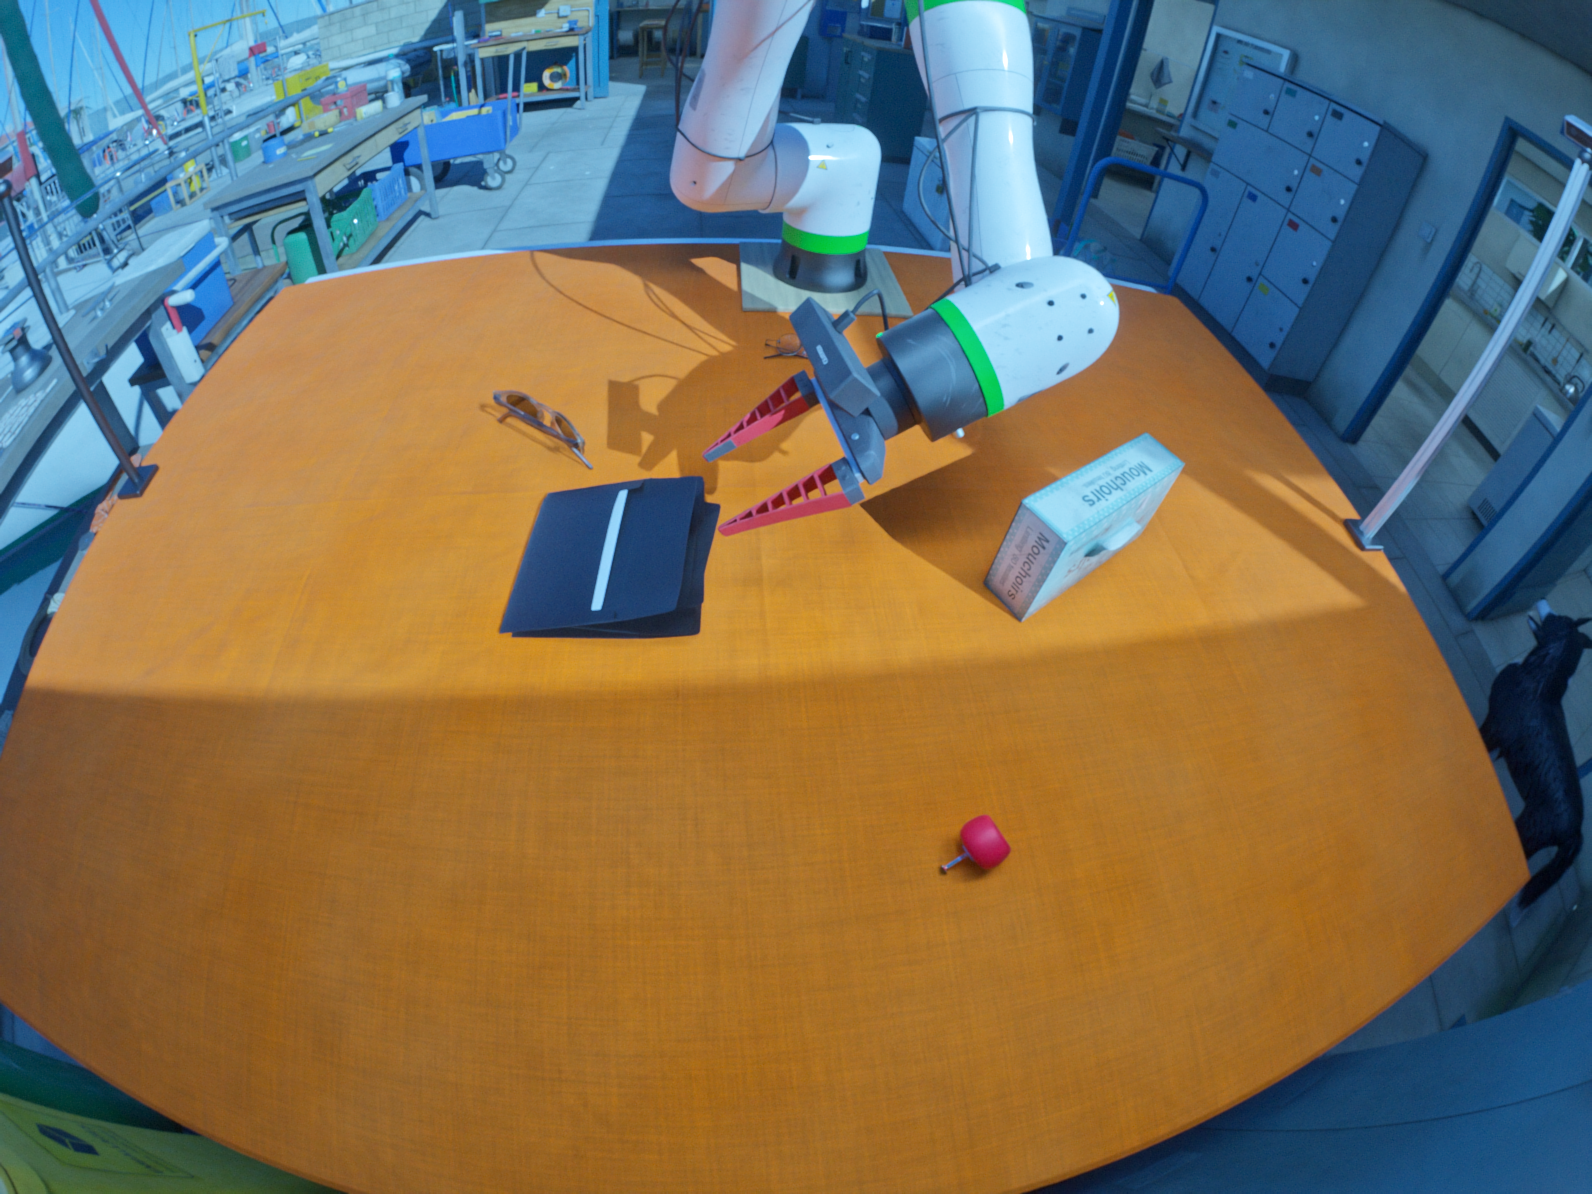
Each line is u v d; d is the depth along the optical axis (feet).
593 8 15.975
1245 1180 1.580
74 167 4.205
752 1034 1.150
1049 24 13.306
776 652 1.779
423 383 2.441
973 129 1.662
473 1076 0.992
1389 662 1.951
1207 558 2.198
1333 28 5.902
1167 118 15.403
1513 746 3.452
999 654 1.839
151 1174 0.779
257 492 1.967
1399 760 1.657
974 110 1.607
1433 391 11.980
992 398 1.561
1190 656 1.892
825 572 1.975
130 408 7.375
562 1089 1.014
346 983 1.054
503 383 2.462
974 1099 1.071
